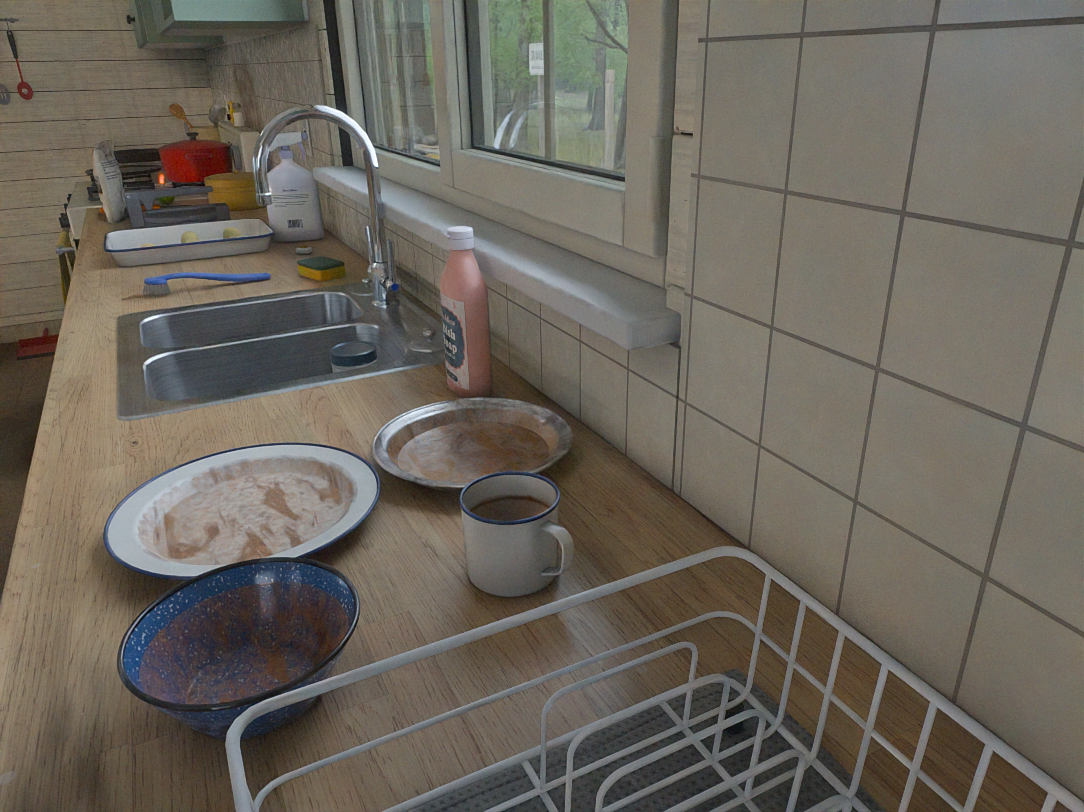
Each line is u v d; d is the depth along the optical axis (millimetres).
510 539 636
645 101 762
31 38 3787
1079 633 454
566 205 948
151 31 3165
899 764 502
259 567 616
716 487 749
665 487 833
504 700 558
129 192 2151
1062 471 444
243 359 1306
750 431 686
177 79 4121
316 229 2039
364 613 649
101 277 1722
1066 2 394
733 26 606
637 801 474
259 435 967
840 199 547
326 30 1806
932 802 476
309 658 595
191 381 1279
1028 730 497
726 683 442
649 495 818
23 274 4114
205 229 2066
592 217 898
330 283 1641
